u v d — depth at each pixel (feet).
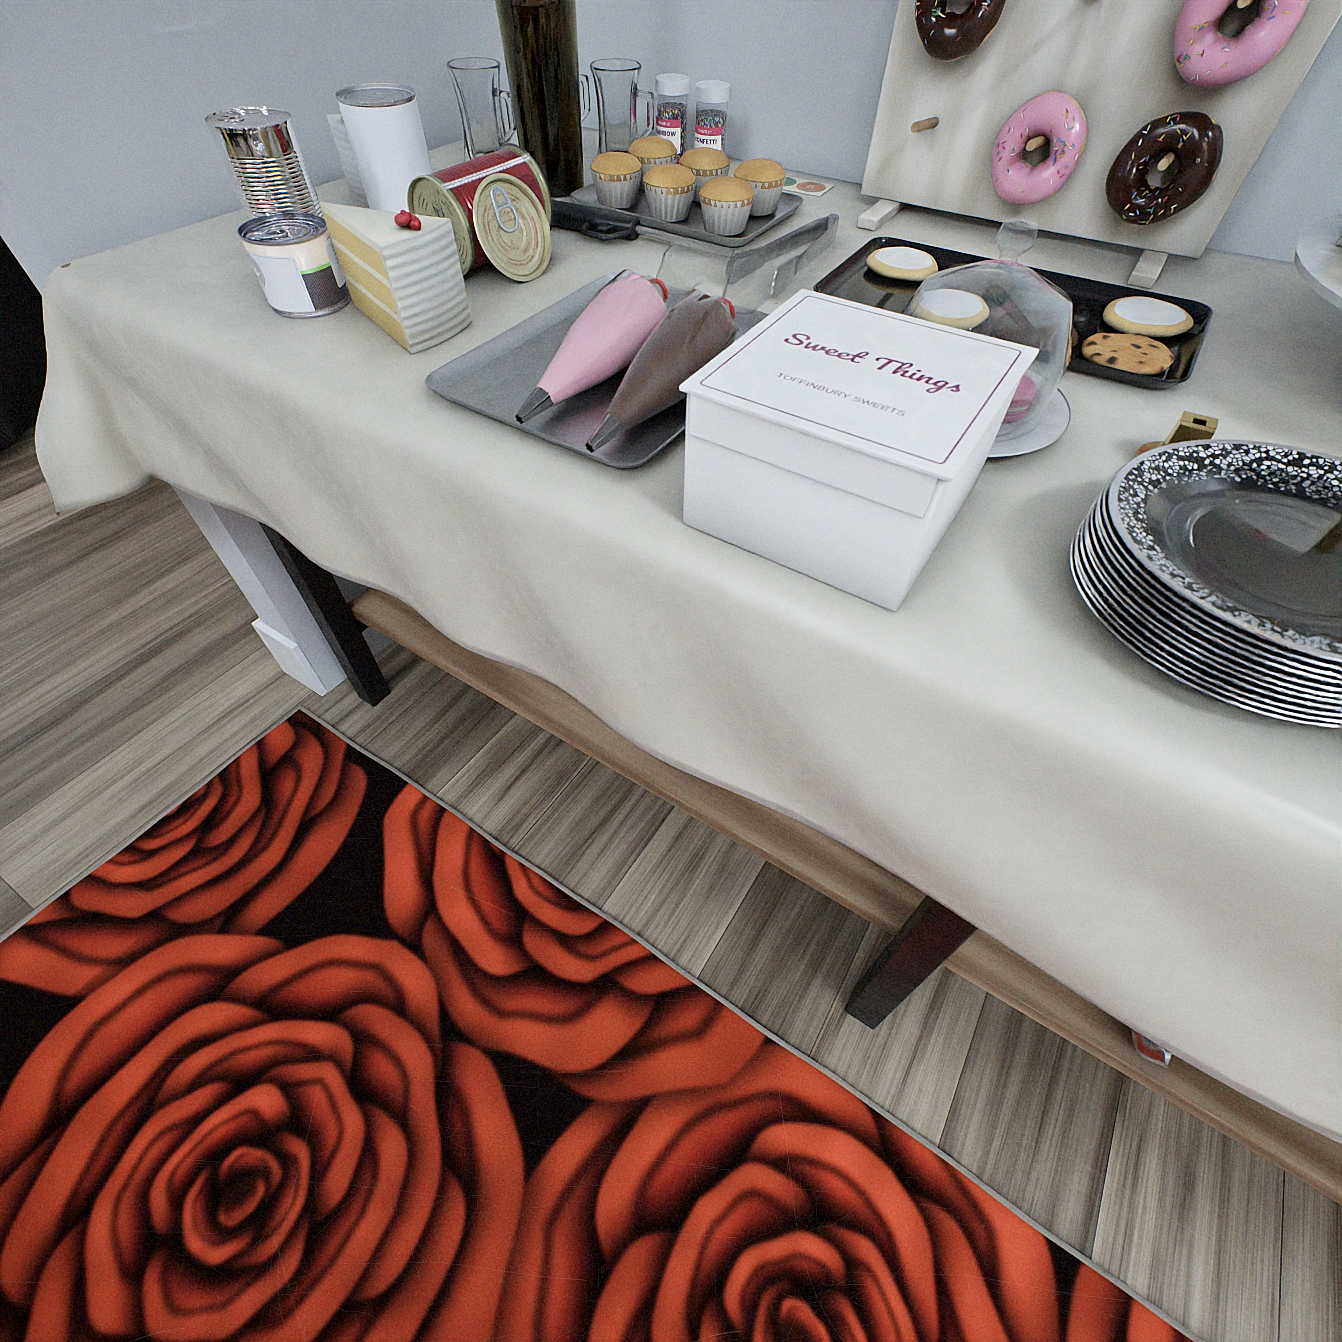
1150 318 2.103
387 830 3.733
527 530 1.712
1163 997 1.476
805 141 3.075
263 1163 2.819
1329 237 1.851
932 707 1.346
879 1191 2.772
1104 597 1.291
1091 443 1.759
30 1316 2.552
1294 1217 2.781
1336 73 2.203
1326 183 2.351
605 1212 2.726
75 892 3.501
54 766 4.000
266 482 2.332
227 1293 2.582
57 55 2.267
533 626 2.006
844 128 2.966
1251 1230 2.752
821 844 2.943
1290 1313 2.609
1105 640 1.327
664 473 1.661
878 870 2.873
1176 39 2.059
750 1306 2.565
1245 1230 2.751
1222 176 2.252
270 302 2.142
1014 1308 2.573
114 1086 2.988
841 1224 2.713
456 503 1.829
